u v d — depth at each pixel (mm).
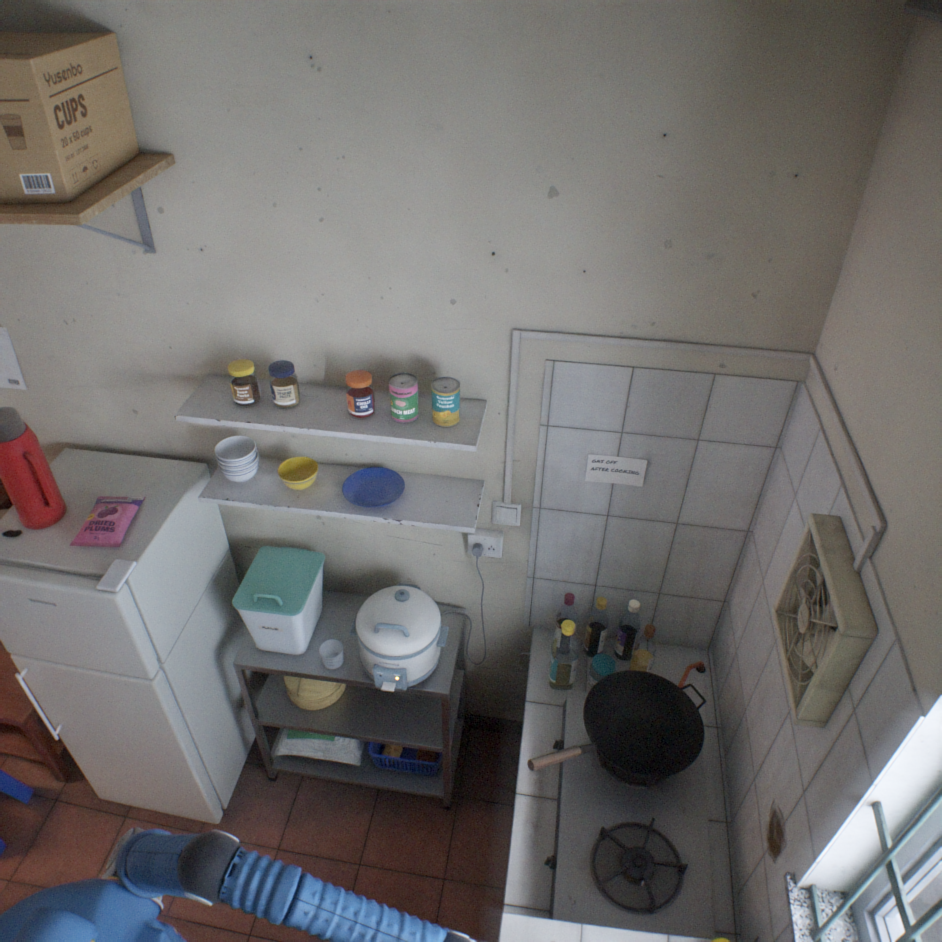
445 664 2308
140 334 2014
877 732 1195
